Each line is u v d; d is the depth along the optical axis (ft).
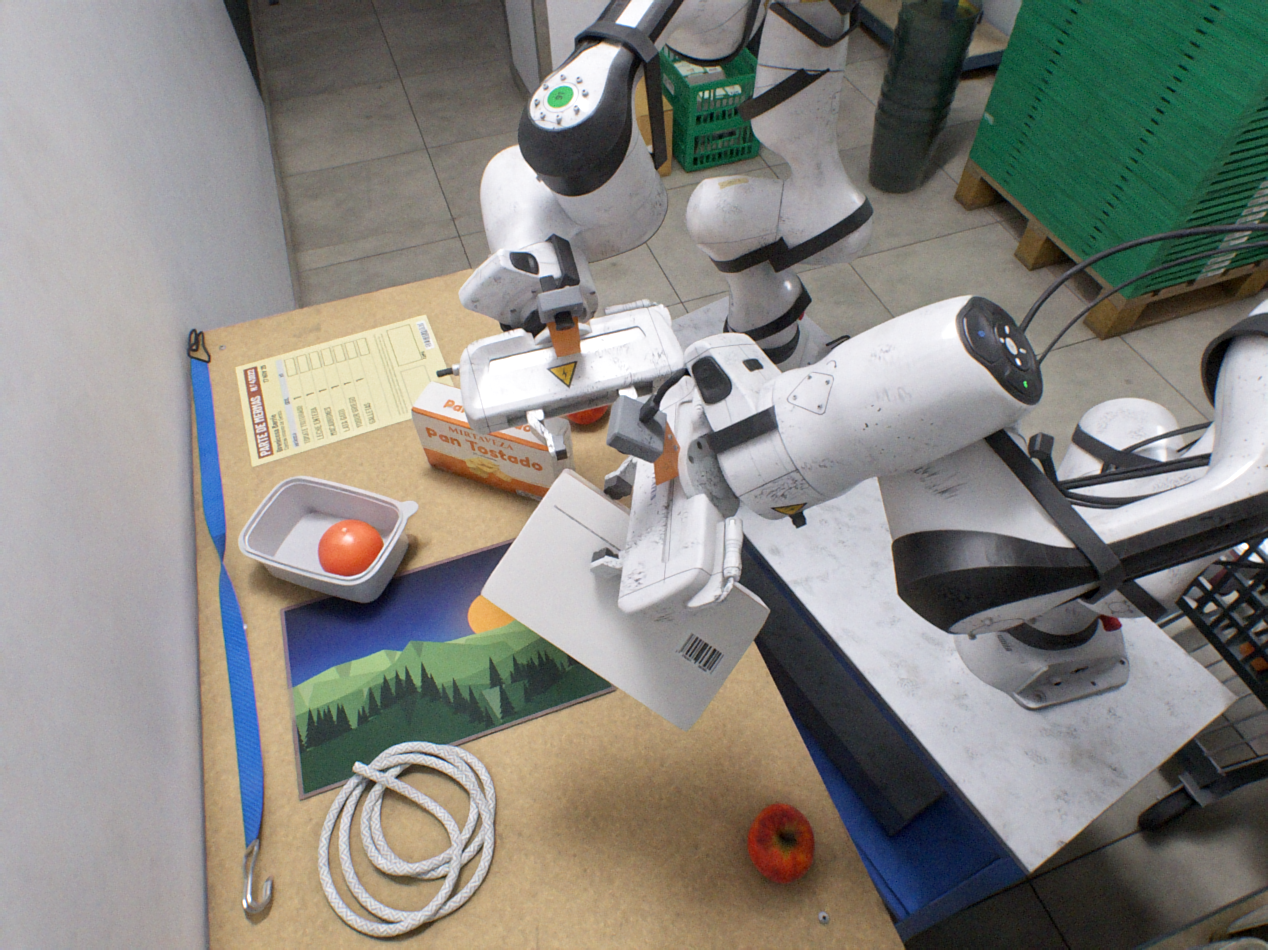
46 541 2.263
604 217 2.384
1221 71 6.192
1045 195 8.219
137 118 4.443
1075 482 1.853
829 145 3.376
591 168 2.169
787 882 2.482
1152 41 6.650
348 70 11.621
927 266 8.771
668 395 2.066
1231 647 4.138
